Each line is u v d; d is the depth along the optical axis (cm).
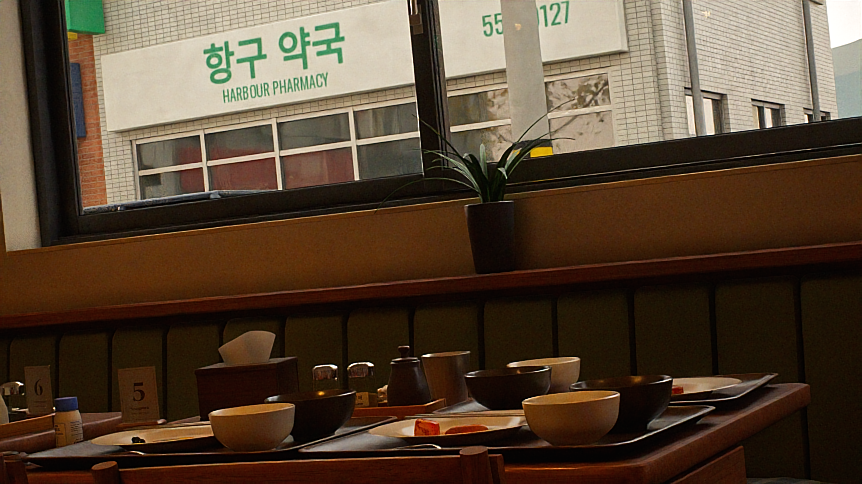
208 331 307.0
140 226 350.2
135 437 200.1
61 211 361.6
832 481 242.6
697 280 260.6
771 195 261.6
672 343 257.9
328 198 325.2
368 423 201.5
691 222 268.8
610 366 263.1
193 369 307.4
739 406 189.1
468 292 282.1
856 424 241.2
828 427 243.5
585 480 150.4
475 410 209.4
